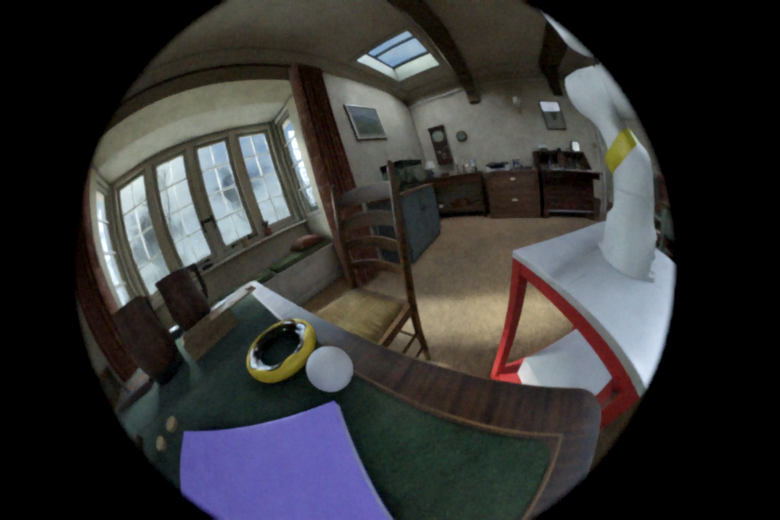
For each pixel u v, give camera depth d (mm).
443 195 3315
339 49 1011
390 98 2257
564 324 612
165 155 757
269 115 1490
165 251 969
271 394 140
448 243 2152
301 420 103
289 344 215
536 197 1876
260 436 85
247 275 1715
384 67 1698
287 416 115
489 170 2238
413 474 58
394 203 552
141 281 733
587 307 119
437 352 874
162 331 173
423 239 2086
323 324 240
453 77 1830
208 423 90
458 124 2393
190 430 69
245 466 52
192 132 870
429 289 1431
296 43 718
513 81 1297
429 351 899
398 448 79
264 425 97
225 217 1533
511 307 352
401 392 123
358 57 1227
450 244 2107
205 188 1287
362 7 403
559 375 263
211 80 483
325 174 1346
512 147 2042
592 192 1134
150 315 155
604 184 1045
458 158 2752
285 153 1890
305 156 1645
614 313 78
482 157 2475
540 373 311
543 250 268
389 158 2256
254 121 1446
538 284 240
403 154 2539
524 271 283
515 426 61
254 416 112
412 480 54
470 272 1447
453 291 1303
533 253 274
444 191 3259
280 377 150
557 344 348
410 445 79
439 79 1962
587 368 205
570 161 1341
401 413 105
